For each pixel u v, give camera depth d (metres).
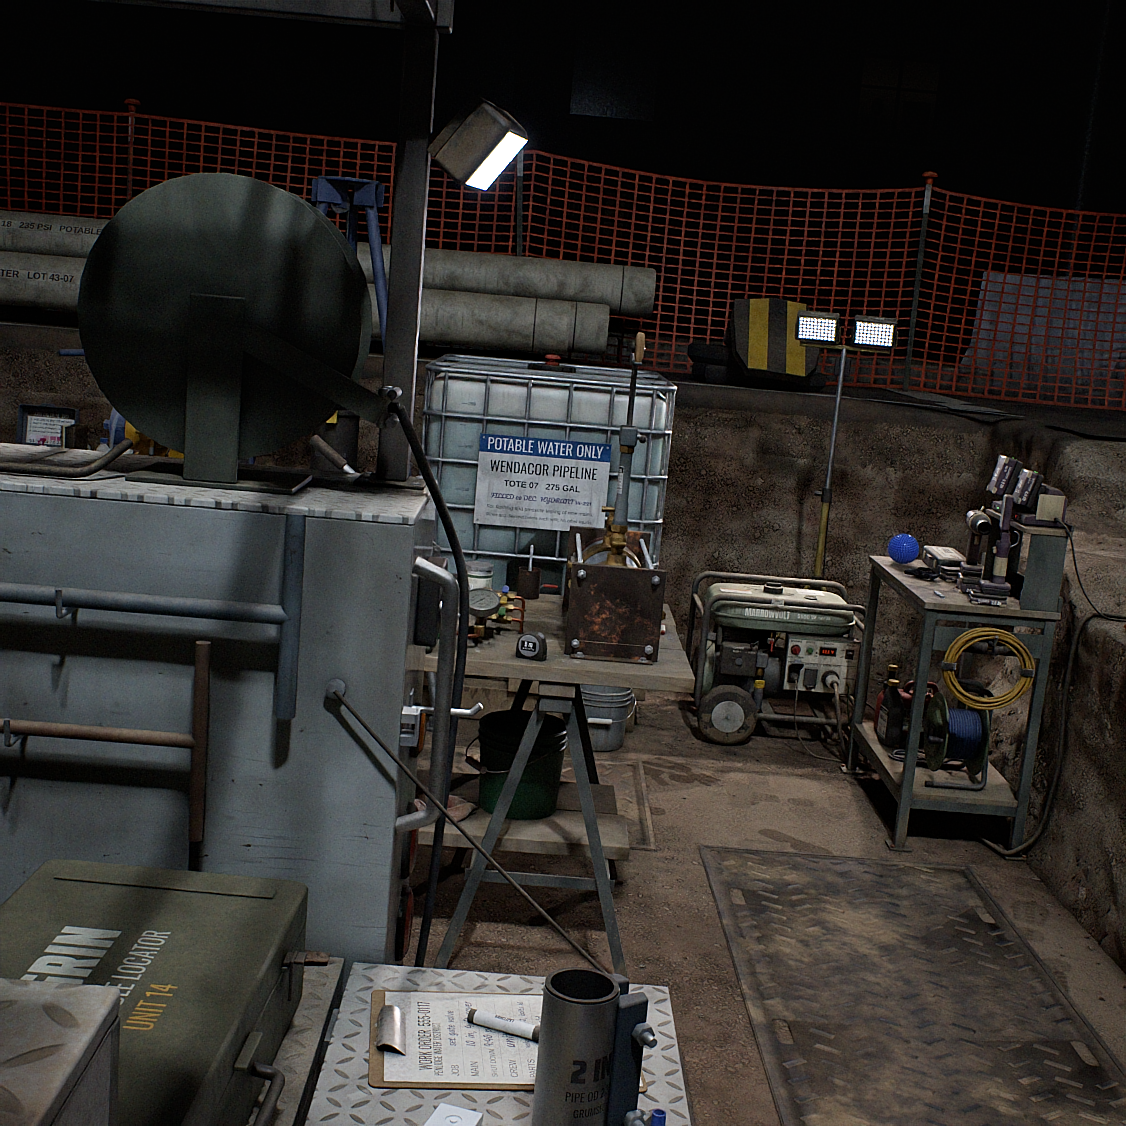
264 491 1.909
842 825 5.108
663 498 5.861
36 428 6.897
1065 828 4.706
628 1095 1.524
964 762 5.184
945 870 4.758
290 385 1.906
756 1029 3.585
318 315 1.889
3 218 8.114
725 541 7.466
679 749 5.819
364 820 1.899
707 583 7.420
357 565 1.837
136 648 1.855
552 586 5.930
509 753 3.865
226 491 1.895
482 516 5.784
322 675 1.863
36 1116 0.493
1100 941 4.279
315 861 1.909
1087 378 9.005
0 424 7.504
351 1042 1.721
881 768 5.203
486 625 3.871
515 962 3.846
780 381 7.902
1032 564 4.738
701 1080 3.342
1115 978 4.074
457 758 5.451
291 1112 1.567
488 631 3.733
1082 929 4.394
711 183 8.811
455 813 3.864
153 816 1.896
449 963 3.807
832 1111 3.250
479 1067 1.681
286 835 1.902
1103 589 4.875
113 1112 0.589
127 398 1.907
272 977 1.602
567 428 5.726
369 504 1.892
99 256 1.874
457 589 1.888
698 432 7.548
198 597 1.843
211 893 1.737
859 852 4.862
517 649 3.555
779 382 7.900
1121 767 4.433
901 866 4.754
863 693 5.656
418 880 4.319
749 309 7.660
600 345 8.088
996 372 9.725
